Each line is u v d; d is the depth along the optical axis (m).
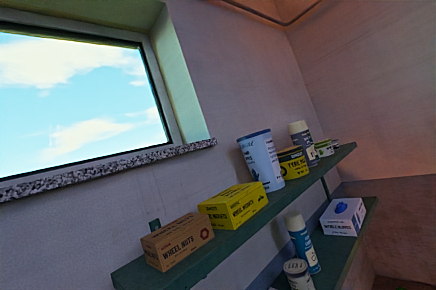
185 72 0.734
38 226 0.374
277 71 1.171
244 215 0.461
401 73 1.028
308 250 0.669
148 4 0.724
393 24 1.016
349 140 1.254
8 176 0.498
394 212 1.158
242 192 0.479
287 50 1.349
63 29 0.667
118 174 0.485
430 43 0.939
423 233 1.084
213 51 0.843
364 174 1.230
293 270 0.589
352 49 1.157
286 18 1.392
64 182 0.392
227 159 0.727
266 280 0.691
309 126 1.246
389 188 1.154
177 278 0.315
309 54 1.328
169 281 0.311
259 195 0.520
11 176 0.502
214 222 0.469
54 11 0.638
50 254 0.374
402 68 1.022
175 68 0.775
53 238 0.383
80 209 0.420
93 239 0.421
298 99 1.250
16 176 0.507
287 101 1.149
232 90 0.854
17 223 0.358
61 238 0.390
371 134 1.167
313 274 0.662
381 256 1.247
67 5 0.632
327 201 1.131
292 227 0.681
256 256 0.691
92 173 0.426
